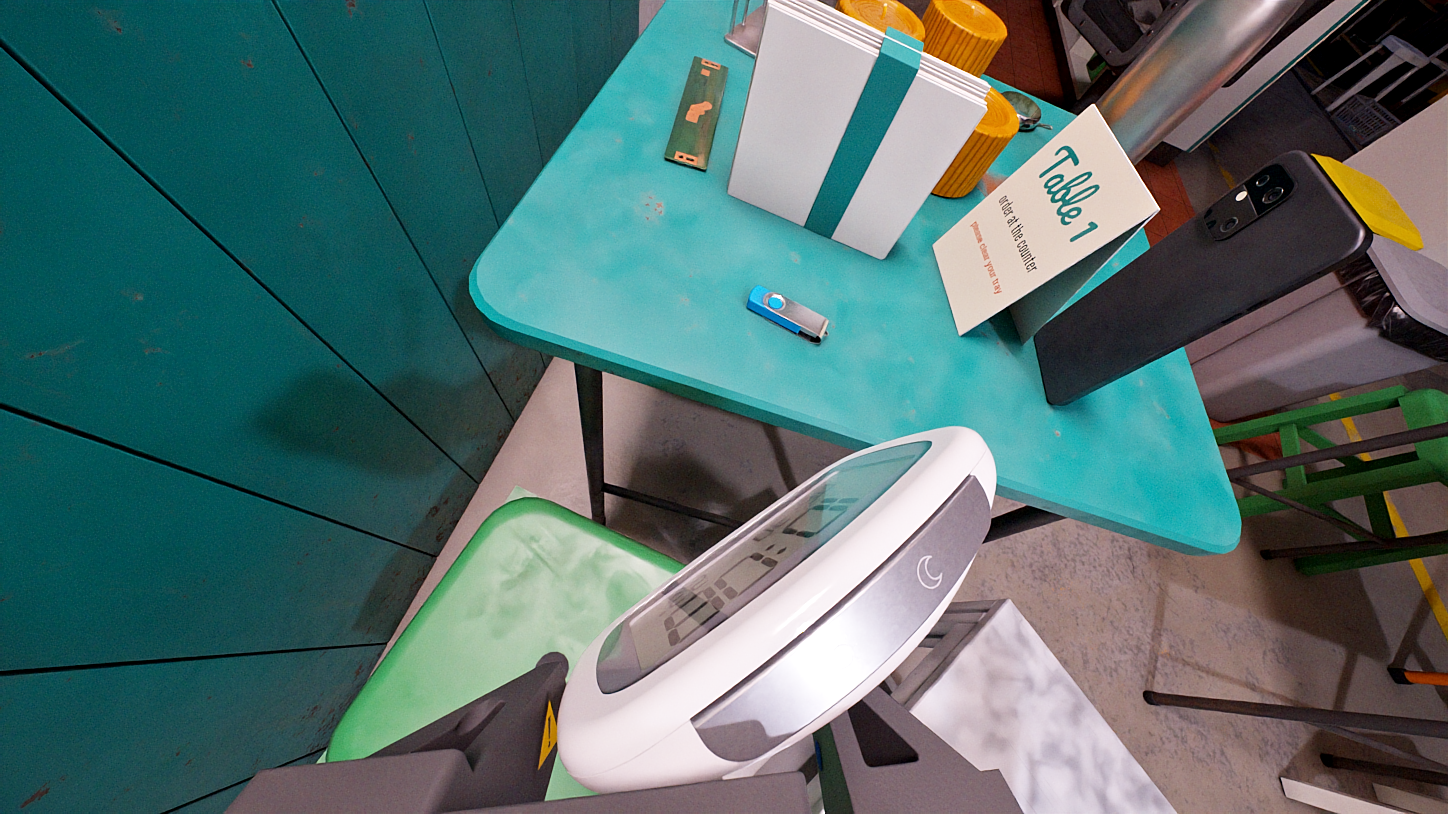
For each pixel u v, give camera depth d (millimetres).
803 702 77
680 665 82
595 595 447
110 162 256
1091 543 1188
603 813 62
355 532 568
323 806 63
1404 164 1477
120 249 272
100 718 349
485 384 766
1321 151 3219
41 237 241
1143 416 357
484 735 83
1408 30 5988
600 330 268
